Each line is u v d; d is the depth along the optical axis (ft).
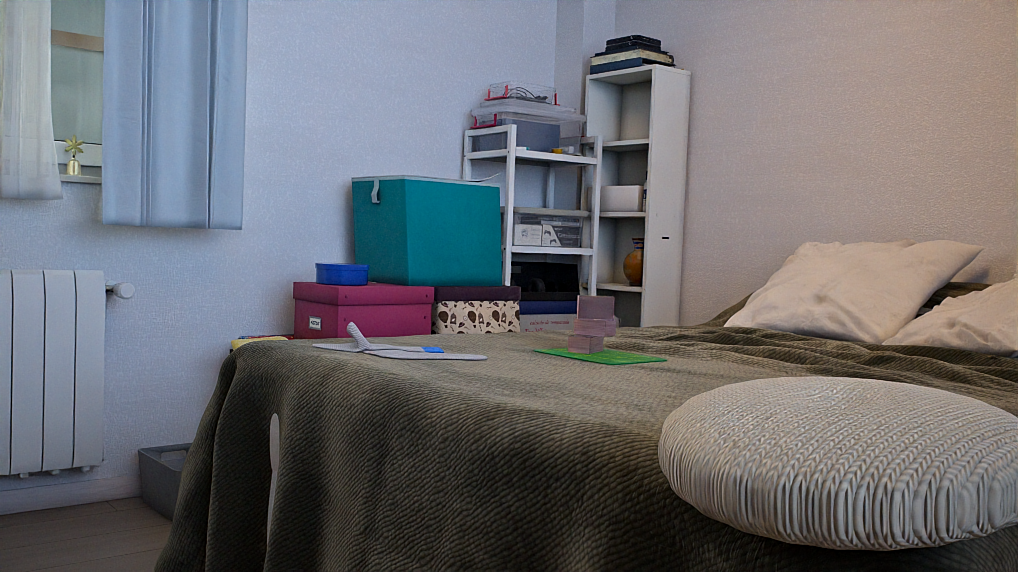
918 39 9.119
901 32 9.256
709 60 11.138
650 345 6.724
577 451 3.689
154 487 8.934
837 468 2.490
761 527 2.591
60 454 8.584
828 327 7.856
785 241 10.307
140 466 9.190
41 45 8.232
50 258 8.790
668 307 11.314
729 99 10.907
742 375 5.663
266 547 5.895
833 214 9.844
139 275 9.306
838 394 3.063
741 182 10.772
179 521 6.292
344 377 5.219
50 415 8.510
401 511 4.500
